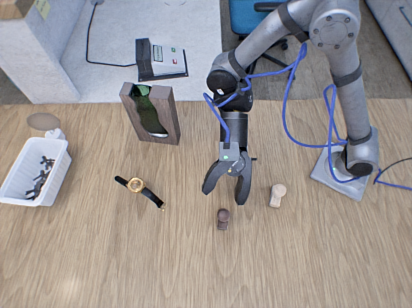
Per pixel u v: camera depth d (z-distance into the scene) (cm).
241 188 57.1
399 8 186.5
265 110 81.7
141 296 55.7
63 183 69.5
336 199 66.6
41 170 70.0
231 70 49.7
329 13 34.2
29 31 61.4
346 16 33.8
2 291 56.2
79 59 94.9
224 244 61.2
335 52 38.7
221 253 60.2
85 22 106.7
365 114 50.2
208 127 78.5
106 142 76.1
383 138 76.0
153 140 74.8
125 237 62.1
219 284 56.8
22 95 186.2
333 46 37.8
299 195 67.2
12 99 184.3
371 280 56.9
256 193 67.6
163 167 71.7
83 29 104.3
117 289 56.4
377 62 200.7
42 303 55.0
